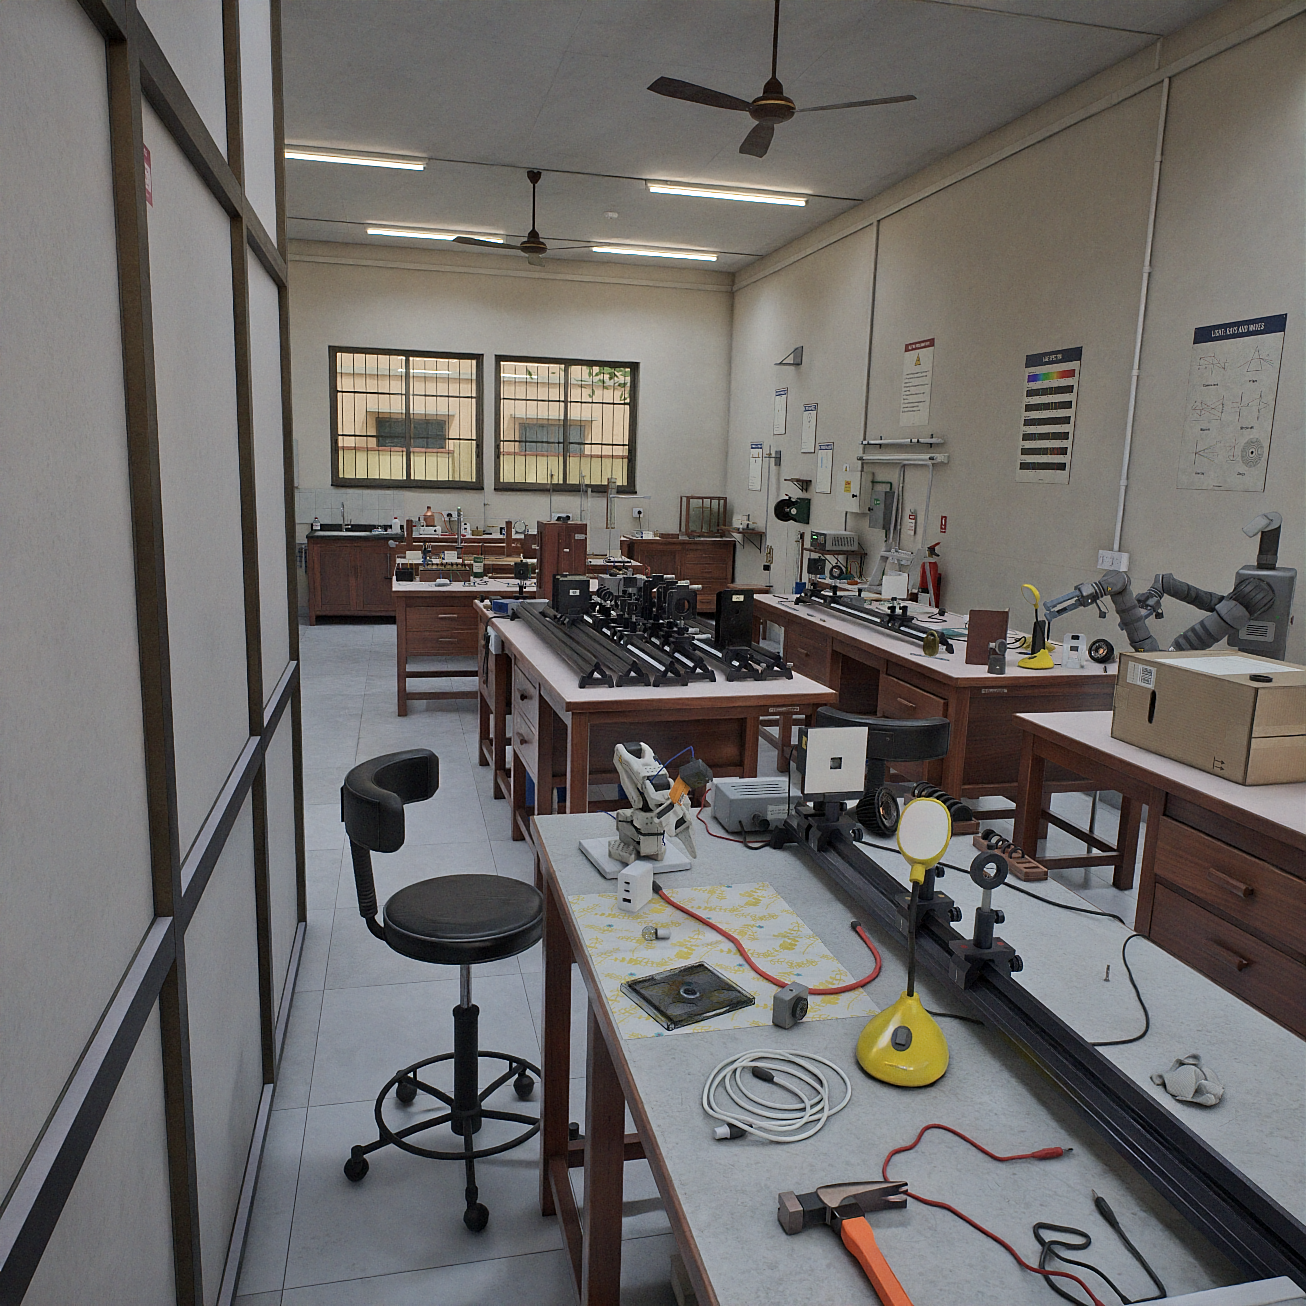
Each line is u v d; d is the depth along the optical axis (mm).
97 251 1255
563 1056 2197
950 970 1415
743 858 1964
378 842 2124
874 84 5483
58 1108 1062
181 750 1703
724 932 1629
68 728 1124
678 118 6117
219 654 2073
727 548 10922
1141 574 4983
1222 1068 1308
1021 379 5921
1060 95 5542
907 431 7251
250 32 2631
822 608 5554
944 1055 1279
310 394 10154
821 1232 1006
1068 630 5532
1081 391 5403
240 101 2264
